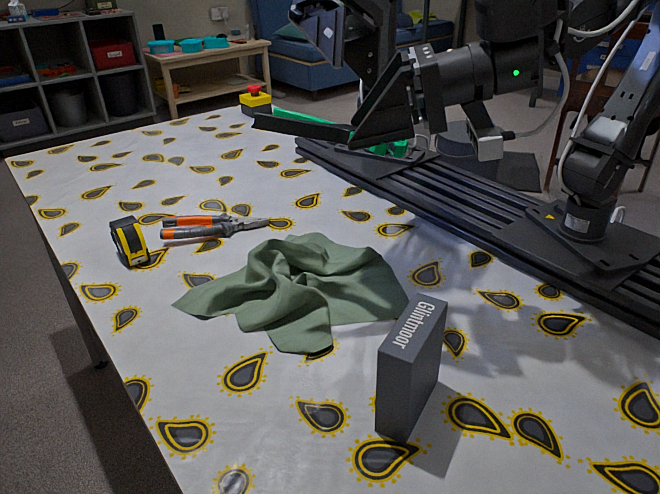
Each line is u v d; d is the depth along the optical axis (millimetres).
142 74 3435
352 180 1039
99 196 1018
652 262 716
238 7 4073
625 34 639
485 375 586
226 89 3825
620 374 583
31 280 1981
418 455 499
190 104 3991
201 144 1257
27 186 1068
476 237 817
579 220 709
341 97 4055
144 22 3664
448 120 3505
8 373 1558
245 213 941
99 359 1558
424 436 518
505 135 534
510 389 568
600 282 658
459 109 3711
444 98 512
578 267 688
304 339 631
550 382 575
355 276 756
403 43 4273
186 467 494
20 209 2506
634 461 488
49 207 982
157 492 1213
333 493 468
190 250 835
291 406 555
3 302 1865
